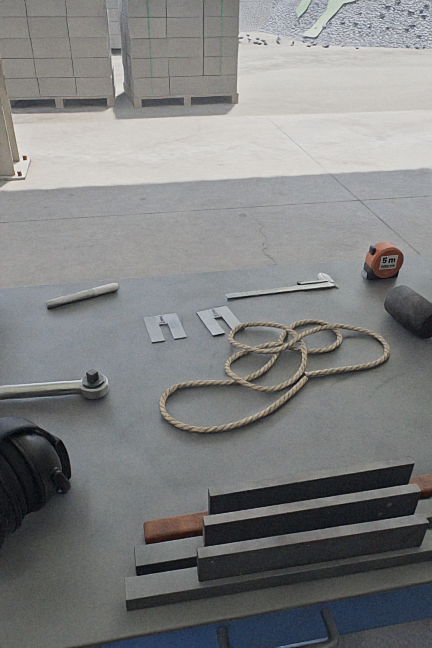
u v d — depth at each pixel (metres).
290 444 0.740
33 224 3.430
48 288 1.083
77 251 3.121
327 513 0.591
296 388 0.825
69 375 0.858
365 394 0.827
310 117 5.843
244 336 0.952
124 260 3.034
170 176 4.213
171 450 0.729
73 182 4.079
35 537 0.618
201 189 3.982
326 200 3.825
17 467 0.572
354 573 0.585
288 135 5.234
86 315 1.002
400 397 0.823
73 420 0.775
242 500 0.608
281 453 0.727
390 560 0.583
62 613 0.547
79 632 0.531
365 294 1.076
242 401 0.811
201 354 0.907
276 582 0.568
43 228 3.381
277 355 0.894
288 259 3.065
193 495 0.668
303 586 0.573
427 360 0.900
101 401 0.808
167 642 0.605
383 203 3.789
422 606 0.670
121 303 1.038
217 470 0.701
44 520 0.637
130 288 1.086
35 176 4.181
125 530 0.627
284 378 0.857
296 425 0.771
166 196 3.858
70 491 0.671
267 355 0.907
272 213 3.619
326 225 3.464
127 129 5.357
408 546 0.586
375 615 0.660
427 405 0.808
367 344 0.935
